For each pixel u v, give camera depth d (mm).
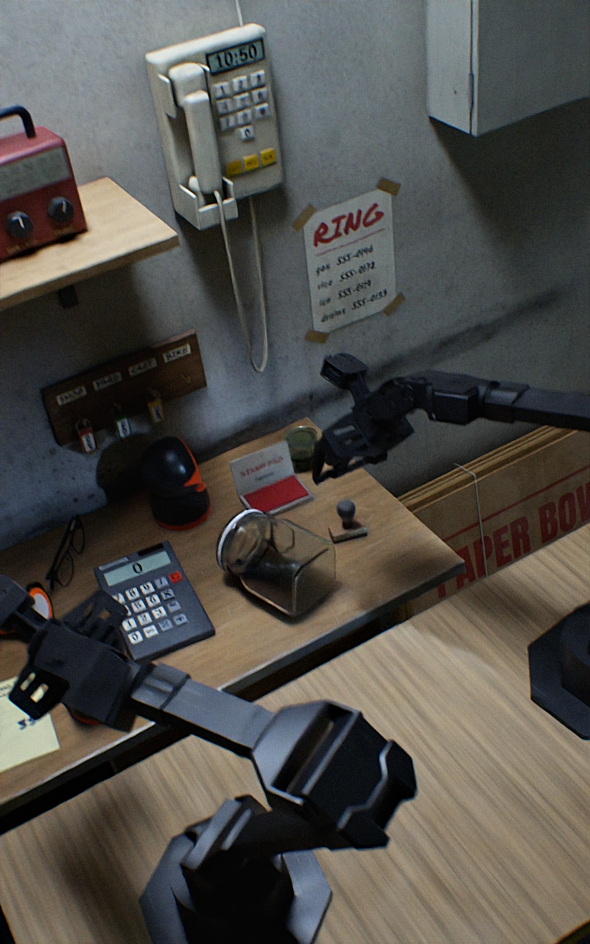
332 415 1908
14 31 1263
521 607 1461
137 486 1760
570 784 1243
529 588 1487
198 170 1404
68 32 1297
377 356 1885
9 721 1416
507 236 1889
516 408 1148
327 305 1756
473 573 2224
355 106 1571
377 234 1728
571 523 2315
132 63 1360
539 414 1132
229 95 1416
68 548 1612
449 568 1549
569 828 1201
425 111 1643
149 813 1273
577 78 1604
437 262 1834
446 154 1712
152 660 1474
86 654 959
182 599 1531
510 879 1162
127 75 1365
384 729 1330
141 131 1417
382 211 1707
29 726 1406
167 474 1594
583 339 2168
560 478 2242
